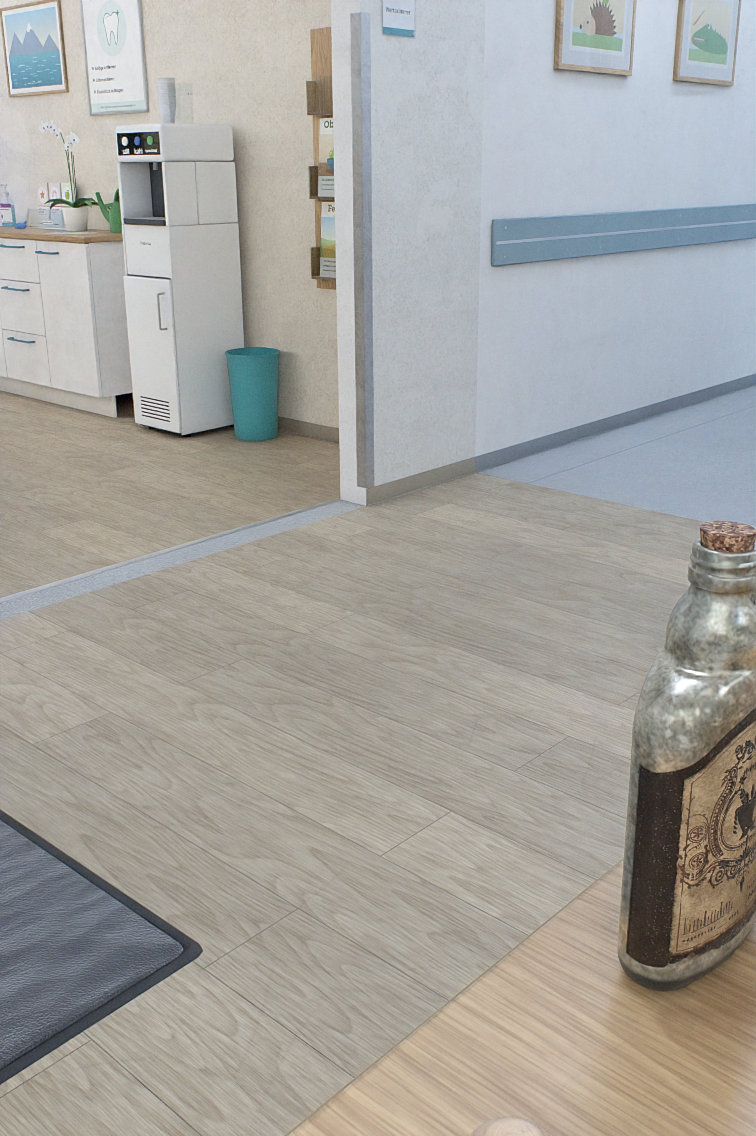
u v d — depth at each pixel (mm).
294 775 2085
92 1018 1488
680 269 4936
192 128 4363
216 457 4386
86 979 1553
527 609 2859
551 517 3607
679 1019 459
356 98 3330
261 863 1821
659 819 440
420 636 2699
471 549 3310
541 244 4109
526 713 2315
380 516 3630
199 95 4658
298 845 1869
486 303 3977
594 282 4456
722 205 5087
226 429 4856
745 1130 406
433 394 3873
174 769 2108
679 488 3921
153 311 4563
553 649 2621
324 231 4319
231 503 3782
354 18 3260
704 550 432
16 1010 1496
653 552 3274
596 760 2130
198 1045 1444
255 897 1736
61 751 2176
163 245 4440
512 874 1789
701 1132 406
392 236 3548
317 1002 1517
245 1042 1448
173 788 2044
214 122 4637
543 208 4099
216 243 4571
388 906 1713
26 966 1579
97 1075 1397
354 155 3391
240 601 2925
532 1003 469
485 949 1618
